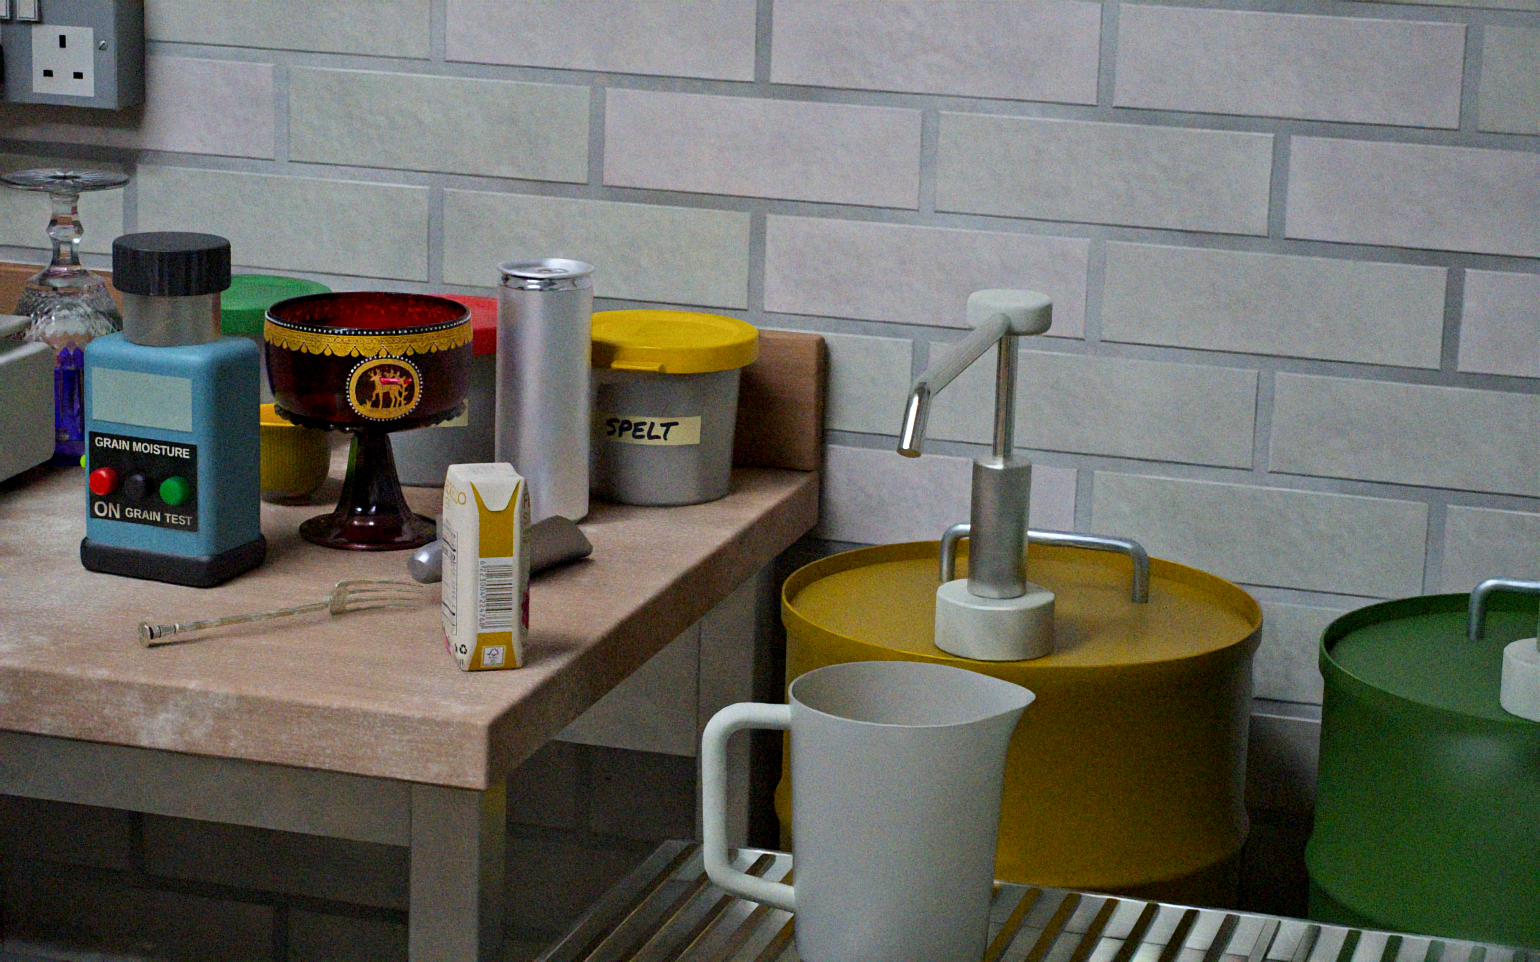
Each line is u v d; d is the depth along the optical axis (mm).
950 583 2010
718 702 2274
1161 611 2087
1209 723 1988
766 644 2281
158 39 2369
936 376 1784
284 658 1825
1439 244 2153
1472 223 2145
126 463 1953
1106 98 2193
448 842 1799
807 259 2271
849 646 1971
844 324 2273
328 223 2362
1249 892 2276
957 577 2149
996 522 1968
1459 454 2177
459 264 2341
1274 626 2234
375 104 2334
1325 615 2223
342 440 2326
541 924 2428
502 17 2296
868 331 2270
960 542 2198
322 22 2332
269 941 2493
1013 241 2229
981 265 2239
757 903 1960
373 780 1809
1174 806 1980
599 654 1888
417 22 2313
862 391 2279
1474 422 2170
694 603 2048
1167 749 1967
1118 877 1967
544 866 2418
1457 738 1872
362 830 1817
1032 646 1974
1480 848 1880
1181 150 2186
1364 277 2170
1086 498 2252
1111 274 2216
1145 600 2104
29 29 2346
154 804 1849
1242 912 1903
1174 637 2032
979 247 2237
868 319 2268
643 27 2269
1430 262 2157
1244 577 2233
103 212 2408
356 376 1997
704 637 2267
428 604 1936
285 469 2127
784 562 2320
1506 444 2167
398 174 2340
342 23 2328
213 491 1942
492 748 1740
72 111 2399
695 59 2264
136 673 1790
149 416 1940
